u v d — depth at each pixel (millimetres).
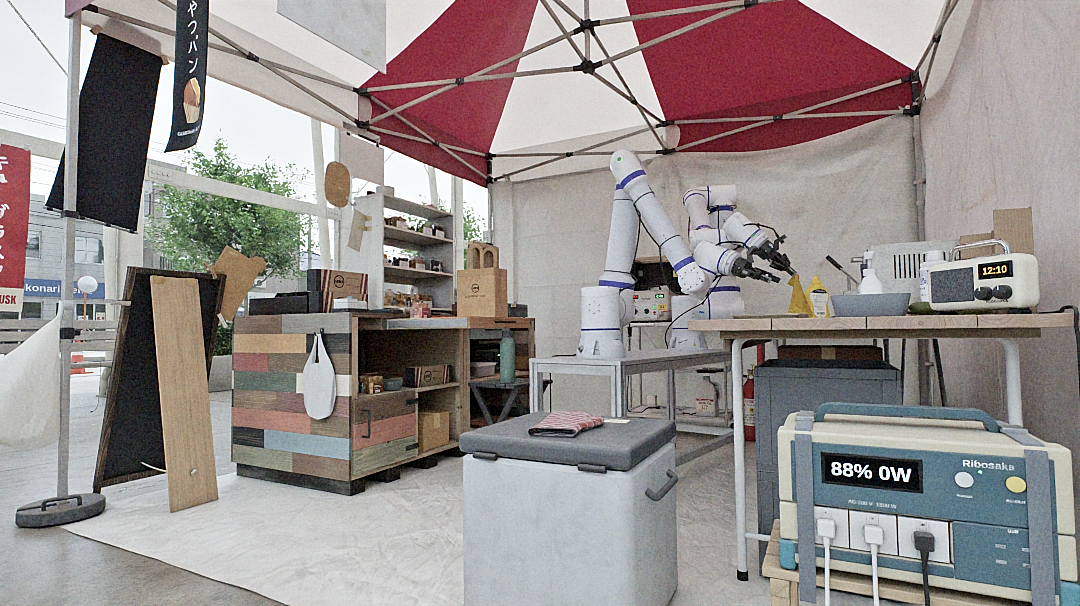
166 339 2197
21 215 4987
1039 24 1524
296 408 2414
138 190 2348
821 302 2256
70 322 2082
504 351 2500
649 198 2195
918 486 842
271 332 2510
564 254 4521
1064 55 1431
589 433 1281
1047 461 772
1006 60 1746
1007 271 1028
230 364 6591
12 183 4936
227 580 1502
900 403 1346
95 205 2208
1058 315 996
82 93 2179
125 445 2270
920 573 840
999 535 795
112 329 5998
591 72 2756
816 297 2258
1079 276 1313
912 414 941
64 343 2066
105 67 2253
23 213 5001
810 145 3644
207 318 2465
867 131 3457
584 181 4462
